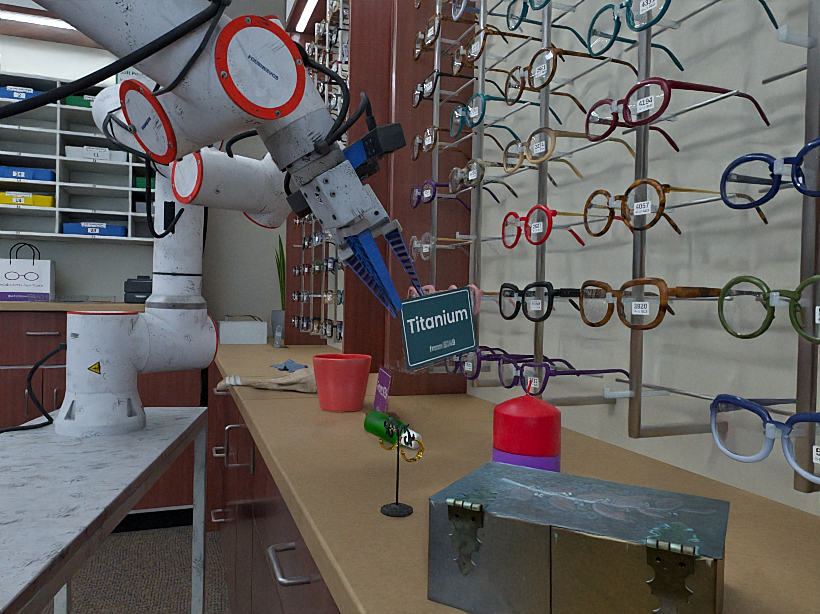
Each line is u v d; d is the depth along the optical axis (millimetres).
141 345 1106
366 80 1623
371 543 506
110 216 2637
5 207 2422
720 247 708
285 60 497
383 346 1657
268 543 986
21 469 842
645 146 643
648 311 594
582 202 954
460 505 393
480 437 906
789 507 619
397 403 1184
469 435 917
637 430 648
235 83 468
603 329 902
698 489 673
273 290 3069
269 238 3056
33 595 523
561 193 1007
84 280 2743
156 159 591
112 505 722
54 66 2683
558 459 612
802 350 474
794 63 626
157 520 2494
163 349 1138
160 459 940
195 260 1191
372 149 661
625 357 857
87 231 2534
